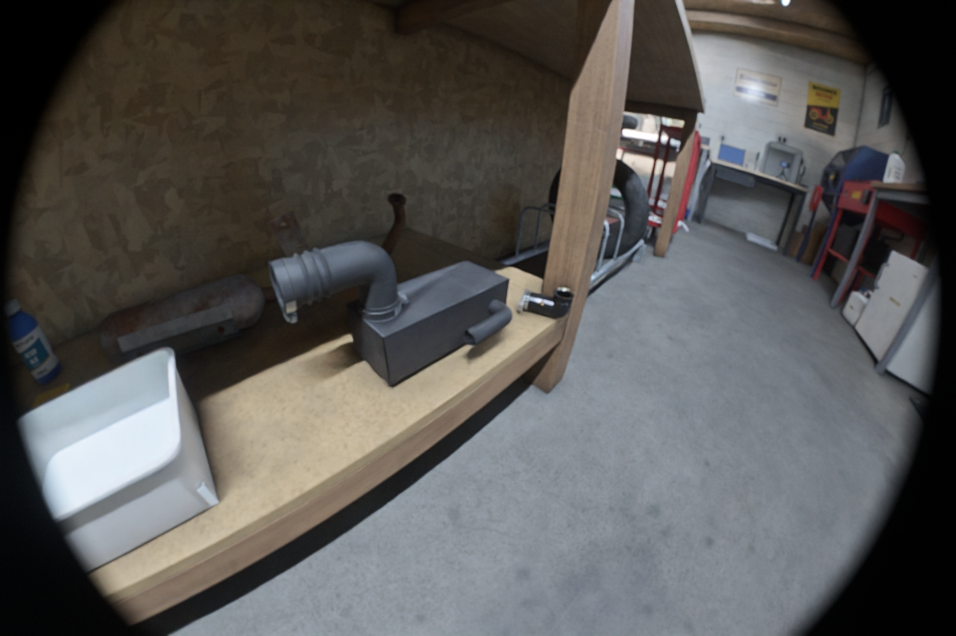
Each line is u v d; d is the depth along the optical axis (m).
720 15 1.797
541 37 0.727
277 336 0.403
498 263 0.694
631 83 1.036
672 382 0.665
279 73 0.467
